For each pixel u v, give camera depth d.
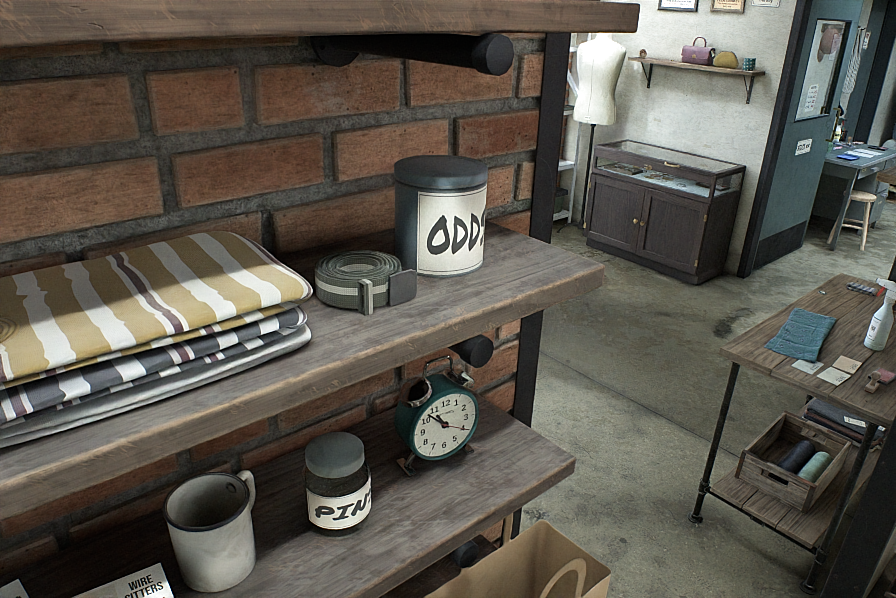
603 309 4.152
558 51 0.937
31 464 0.406
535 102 0.963
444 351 1.006
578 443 2.893
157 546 0.704
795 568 2.258
